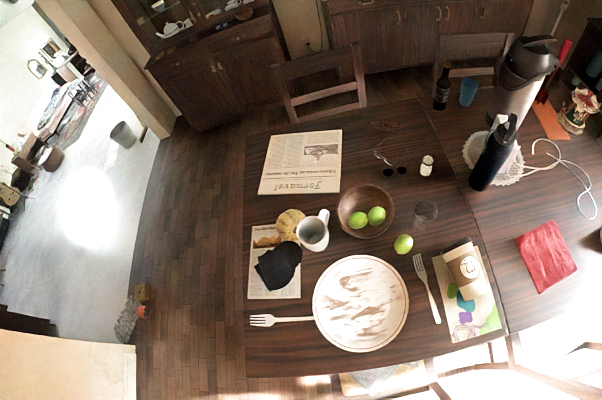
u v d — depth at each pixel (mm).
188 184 2079
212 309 1535
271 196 881
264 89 2020
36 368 786
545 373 525
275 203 865
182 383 1344
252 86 1976
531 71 534
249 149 1010
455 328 569
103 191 2422
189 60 1659
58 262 2149
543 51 492
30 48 3648
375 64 1889
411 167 807
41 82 4078
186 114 2112
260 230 831
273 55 1753
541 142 726
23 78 3580
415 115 901
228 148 2150
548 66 508
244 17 1447
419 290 638
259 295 734
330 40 1846
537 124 761
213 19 1529
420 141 844
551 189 647
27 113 3768
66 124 4011
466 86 837
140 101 2045
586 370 831
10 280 2341
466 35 857
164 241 1871
